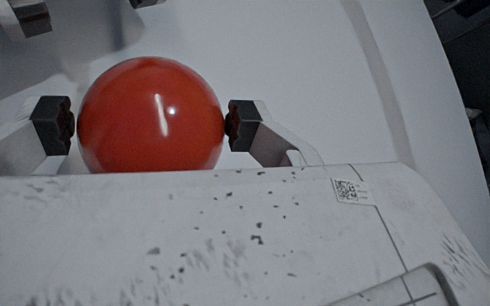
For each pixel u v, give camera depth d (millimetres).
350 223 61
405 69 388
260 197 60
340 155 266
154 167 85
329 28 307
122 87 81
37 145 76
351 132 282
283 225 56
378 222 63
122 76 83
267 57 247
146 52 193
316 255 53
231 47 230
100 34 178
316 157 88
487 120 1064
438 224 68
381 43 366
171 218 51
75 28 170
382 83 338
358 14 354
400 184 77
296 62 264
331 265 52
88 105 83
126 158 81
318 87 271
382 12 399
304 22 286
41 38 158
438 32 1189
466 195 421
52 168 149
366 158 286
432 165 368
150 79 83
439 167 380
